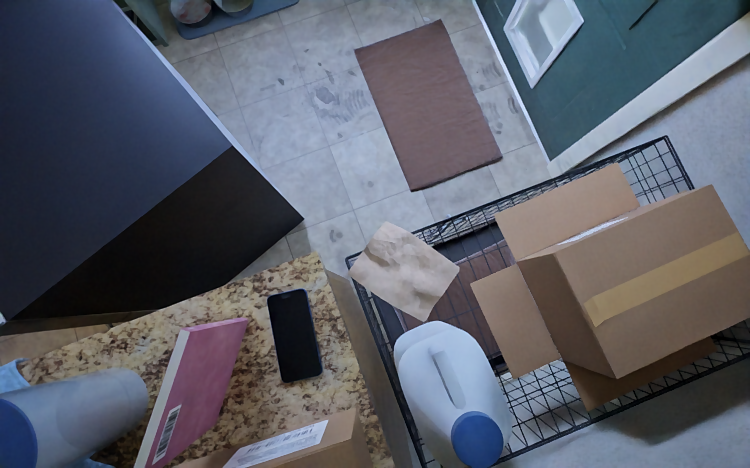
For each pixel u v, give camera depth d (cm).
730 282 74.1
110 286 91.1
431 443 67.9
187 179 78.4
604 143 126.0
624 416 92.9
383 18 174.5
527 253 95.6
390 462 63.6
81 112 80.3
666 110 101.4
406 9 175.2
